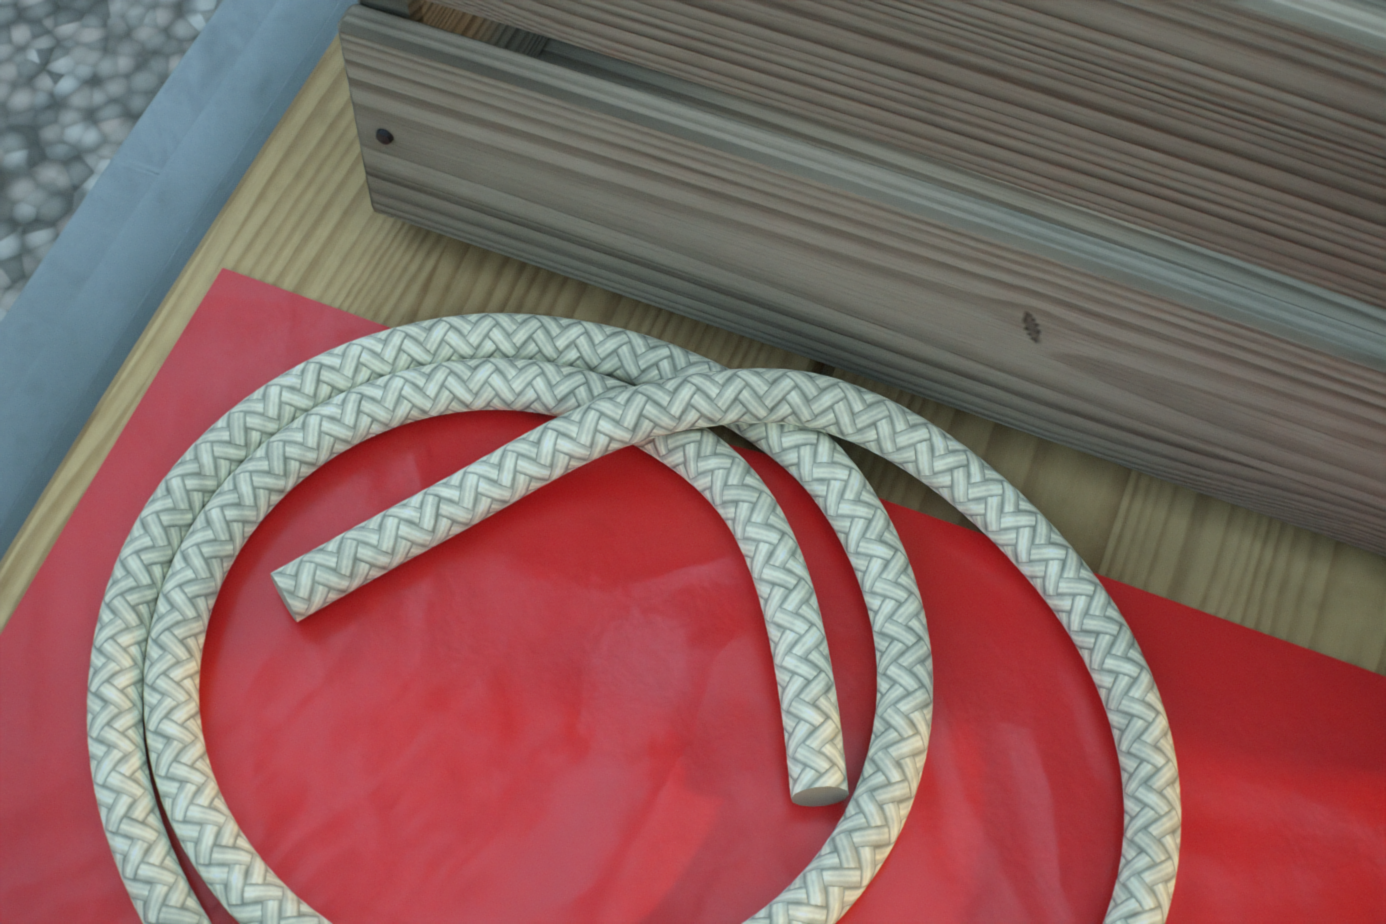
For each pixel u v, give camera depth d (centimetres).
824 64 34.7
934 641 40.7
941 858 38.3
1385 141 31.1
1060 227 36.9
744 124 38.0
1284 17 29.8
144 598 39.6
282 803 38.5
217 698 39.6
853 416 41.0
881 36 33.6
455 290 44.8
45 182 140.7
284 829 38.1
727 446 41.6
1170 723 39.9
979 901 37.9
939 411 43.6
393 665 40.1
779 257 40.0
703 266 41.2
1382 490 38.7
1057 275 37.1
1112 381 39.2
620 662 40.1
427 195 42.9
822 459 41.2
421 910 37.4
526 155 40.3
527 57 38.7
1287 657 40.6
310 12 70.2
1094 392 39.7
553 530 41.7
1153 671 40.4
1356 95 30.5
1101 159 34.0
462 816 38.5
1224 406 38.4
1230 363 37.3
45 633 40.2
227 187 64.4
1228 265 44.8
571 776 38.9
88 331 63.1
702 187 39.0
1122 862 37.6
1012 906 37.9
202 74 68.6
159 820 37.4
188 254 63.0
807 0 33.5
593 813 38.4
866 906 37.8
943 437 41.3
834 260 39.3
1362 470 38.4
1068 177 34.7
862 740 39.5
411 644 40.3
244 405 41.8
